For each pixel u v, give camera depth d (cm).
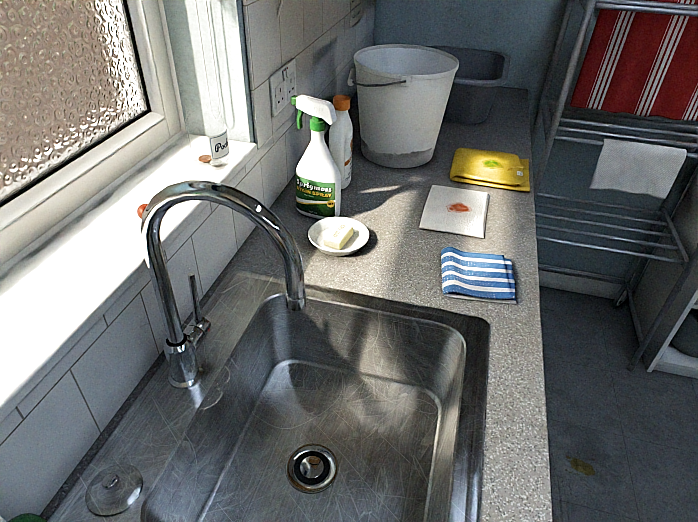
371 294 94.9
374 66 138.7
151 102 95.1
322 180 108.0
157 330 79.4
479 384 78.3
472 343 85.4
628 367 199.8
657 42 149.2
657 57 150.6
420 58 138.8
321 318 95.5
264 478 83.2
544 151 157.0
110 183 85.9
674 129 185.5
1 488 54.3
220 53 92.6
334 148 118.9
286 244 55.5
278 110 109.6
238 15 88.0
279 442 88.6
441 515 66.4
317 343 99.4
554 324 219.8
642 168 154.4
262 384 96.9
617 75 156.0
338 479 83.5
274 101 106.7
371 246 107.1
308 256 103.7
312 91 132.9
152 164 93.3
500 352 84.3
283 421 92.0
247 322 87.7
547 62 183.1
